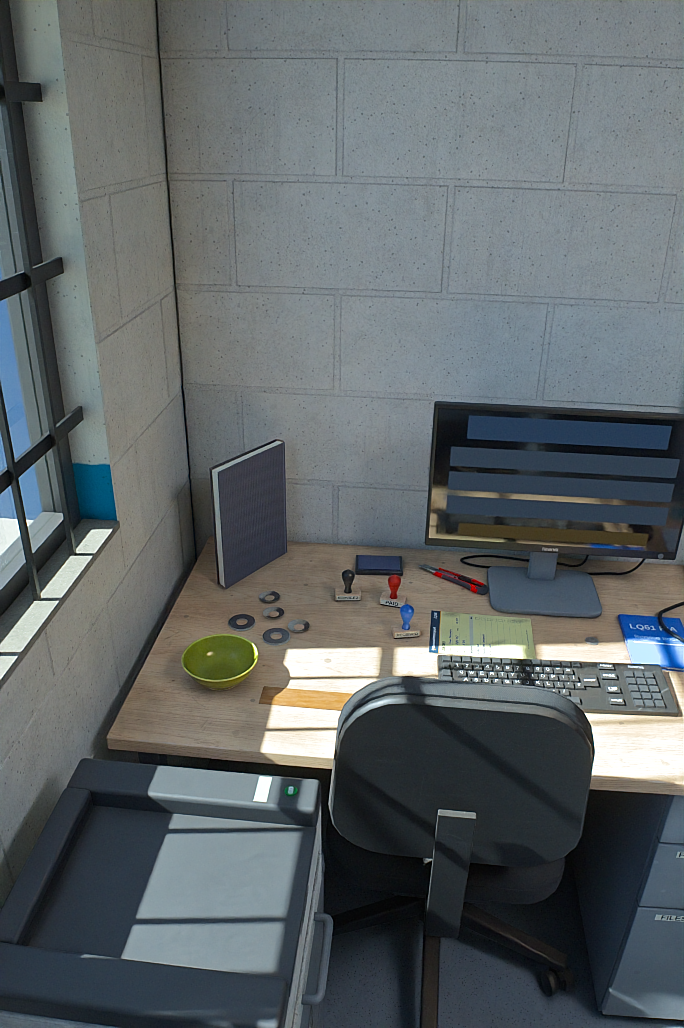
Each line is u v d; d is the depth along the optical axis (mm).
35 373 1278
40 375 1182
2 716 1045
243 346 1734
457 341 1682
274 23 1439
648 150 1475
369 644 1570
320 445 1824
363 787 1223
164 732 1337
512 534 1670
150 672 1480
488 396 1731
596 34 1395
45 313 1258
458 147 1507
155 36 1457
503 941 1677
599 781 1259
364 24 1426
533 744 1129
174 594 1835
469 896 1400
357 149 1527
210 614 1654
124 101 1332
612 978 1539
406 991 1668
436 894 1306
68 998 820
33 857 981
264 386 1772
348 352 1717
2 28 1059
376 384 1744
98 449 1381
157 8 1446
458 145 1506
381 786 1217
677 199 1511
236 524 1706
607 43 1399
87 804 1076
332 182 1562
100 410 1346
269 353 1736
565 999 1652
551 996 1658
